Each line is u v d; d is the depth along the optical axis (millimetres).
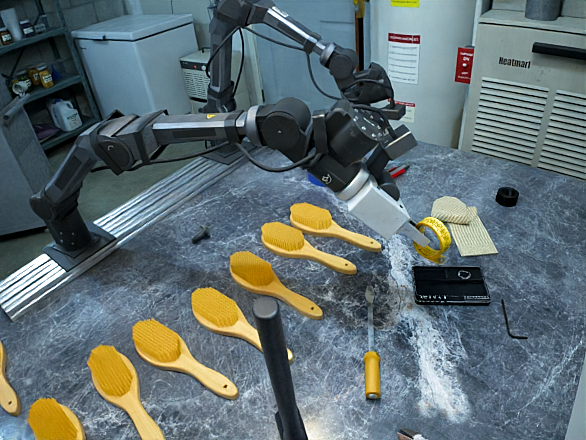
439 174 1000
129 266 844
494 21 1156
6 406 578
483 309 656
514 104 1246
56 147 3327
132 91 2924
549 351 574
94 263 857
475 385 550
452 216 825
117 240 889
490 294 679
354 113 500
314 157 560
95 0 3361
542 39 1094
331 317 682
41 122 3356
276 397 415
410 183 981
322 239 849
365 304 696
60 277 800
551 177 939
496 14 1204
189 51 2938
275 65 2769
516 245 767
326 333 657
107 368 600
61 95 3418
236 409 565
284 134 522
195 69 2784
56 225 798
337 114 492
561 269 702
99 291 791
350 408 548
